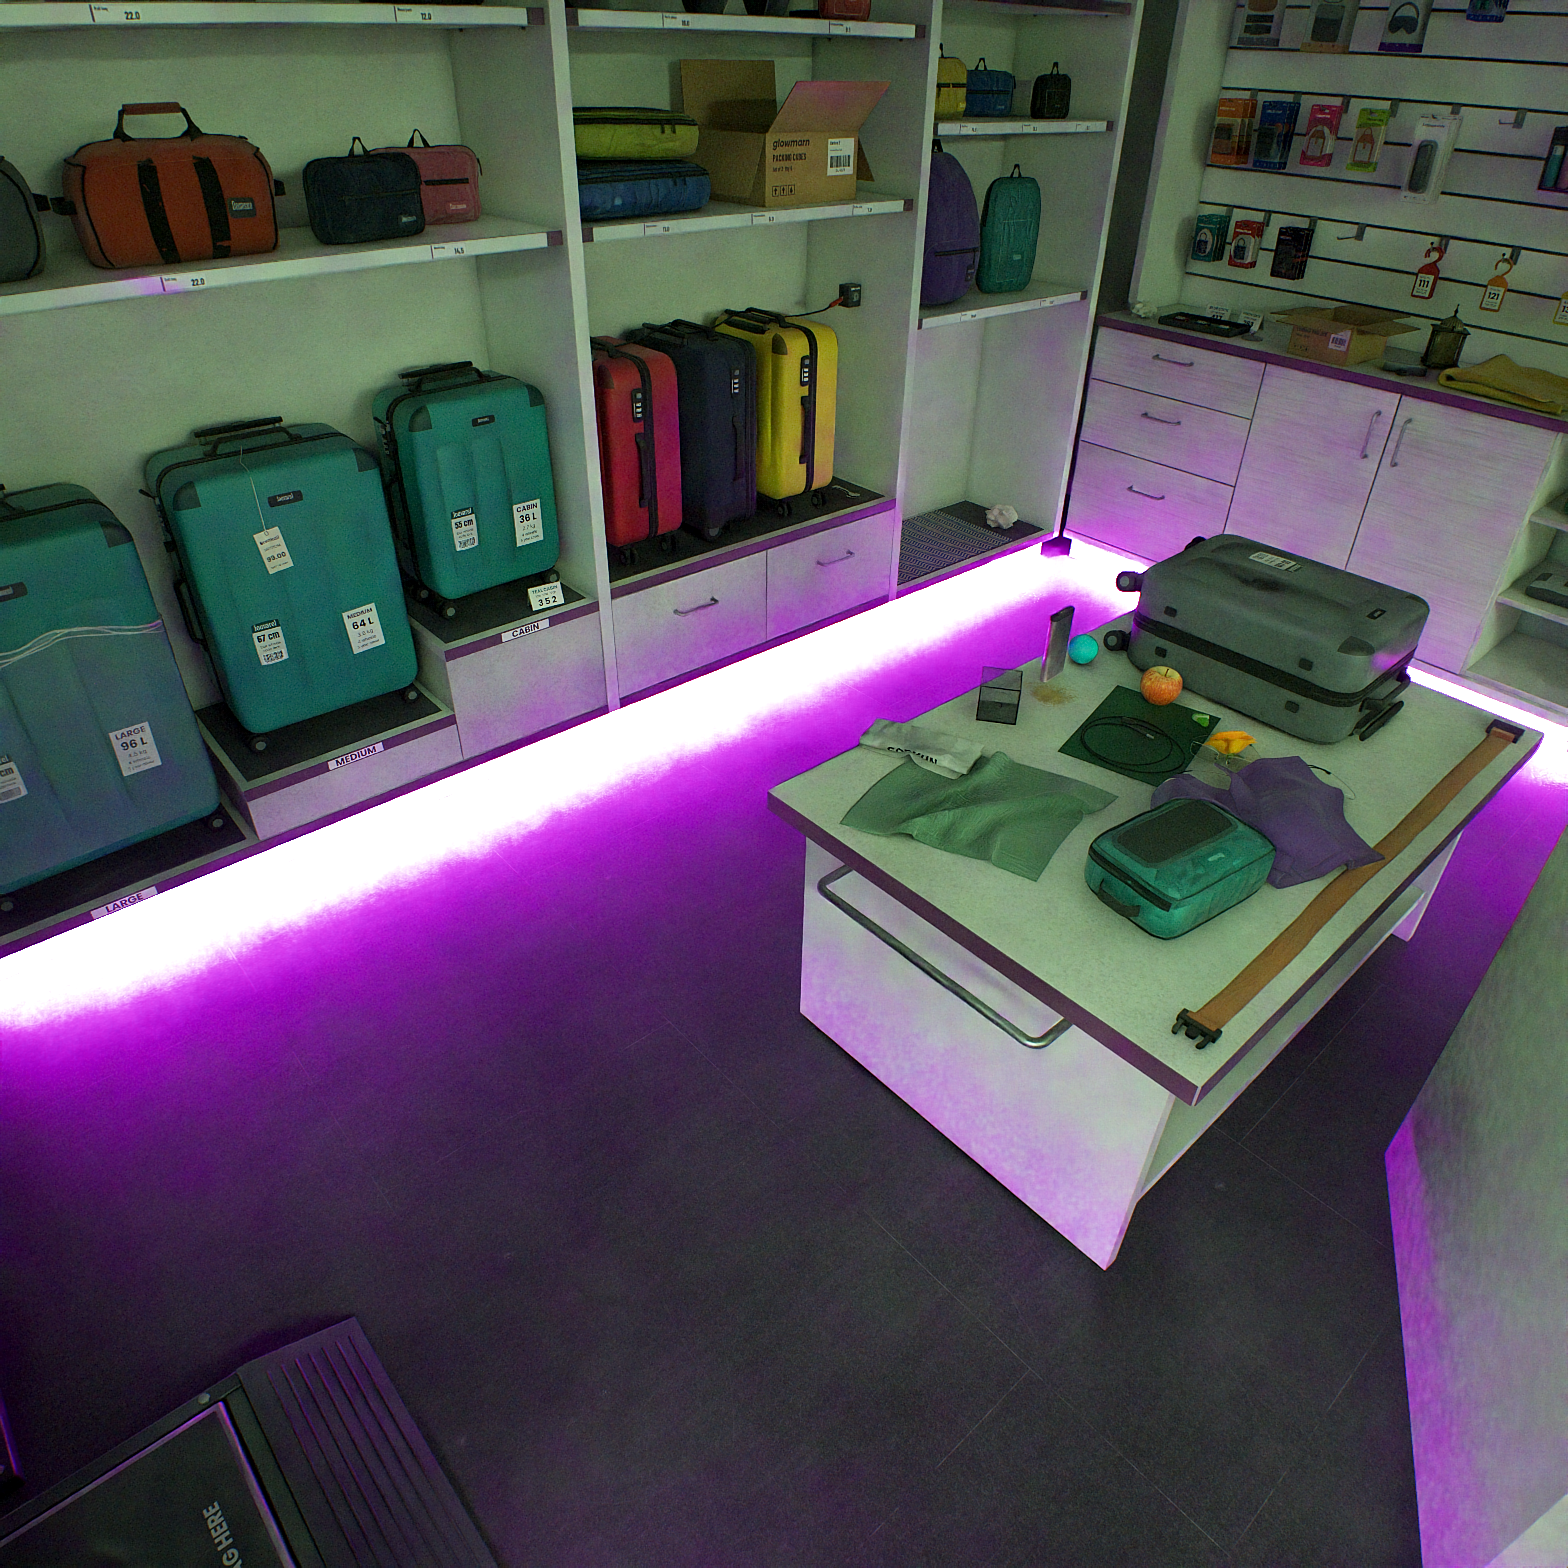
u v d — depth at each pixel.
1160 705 2.067
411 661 2.514
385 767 2.500
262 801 2.325
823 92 2.450
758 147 2.506
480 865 2.510
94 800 2.136
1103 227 3.373
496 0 2.090
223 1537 1.301
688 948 2.295
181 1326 1.585
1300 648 1.902
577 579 2.744
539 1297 1.645
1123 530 3.800
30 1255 1.669
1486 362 2.945
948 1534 1.382
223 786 2.491
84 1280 1.639
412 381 2.567
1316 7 2.975
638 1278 1.675
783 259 3.137
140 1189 1.777
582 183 2.248
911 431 3.853
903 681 3.269
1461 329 3.005
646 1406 1.513
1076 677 2.167
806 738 2.993
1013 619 3.638
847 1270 1.693
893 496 3.296
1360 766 1.917
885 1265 1.701
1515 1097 1.417
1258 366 3.215
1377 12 2.972
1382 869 1.673
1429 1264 1.569
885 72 2.731
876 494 3.302
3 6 1.478
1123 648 2.213
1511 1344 1.265
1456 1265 1.475
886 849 1.694
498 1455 1.452
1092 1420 1.505
